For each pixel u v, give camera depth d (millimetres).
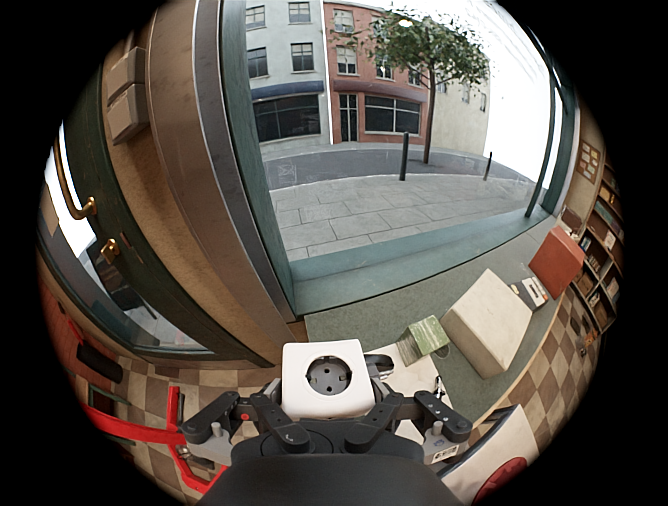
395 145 7165
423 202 2207
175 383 593
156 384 529
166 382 573
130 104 61
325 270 620
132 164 131
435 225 1752
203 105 126
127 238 188
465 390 250
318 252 1523
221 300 370
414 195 2392
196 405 527
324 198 2396
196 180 123
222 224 159
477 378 262
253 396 81
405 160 2648
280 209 2230
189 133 95
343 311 489
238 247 182
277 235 461
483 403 200
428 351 271
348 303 513
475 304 344
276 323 306
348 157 4633
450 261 602
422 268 591
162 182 176
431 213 1964
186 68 54
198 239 160
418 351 283
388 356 357
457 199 2313
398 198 2309
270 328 314
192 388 606
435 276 555
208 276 314
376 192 2487
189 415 458
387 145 7012
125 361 535
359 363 130
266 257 300
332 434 51
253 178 268
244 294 233
